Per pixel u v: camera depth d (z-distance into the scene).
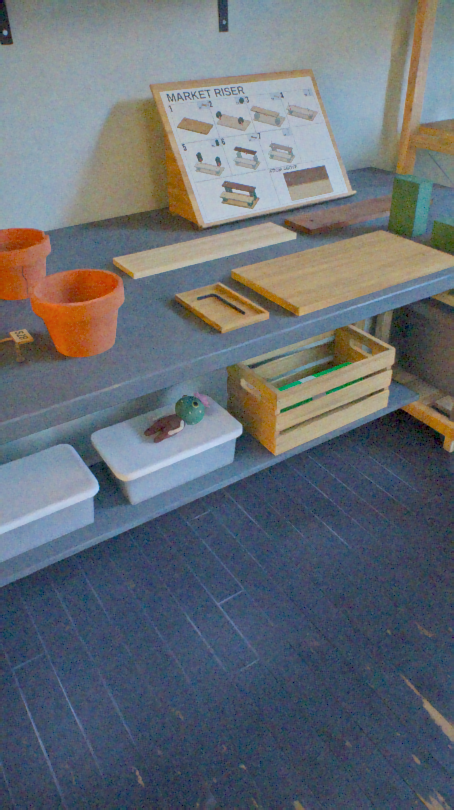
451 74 1.850
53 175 1.350
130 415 1.784
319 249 1.200
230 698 1.357
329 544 1.728
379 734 1.285
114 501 1.527
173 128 1.332
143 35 1.317
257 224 1.384
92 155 1.376
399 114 1.811
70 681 1.398
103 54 1.291
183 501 1.531
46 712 1.339
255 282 1.070
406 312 2.274
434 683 1.377
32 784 1.217
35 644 1.480
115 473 1.445
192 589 1.607
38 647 1.473
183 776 1.224
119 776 1.226
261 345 0.939
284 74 1.478
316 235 1.314
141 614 1.546
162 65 1.368
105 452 1.497
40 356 0.896
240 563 1.677
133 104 1.373
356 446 2.096
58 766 1.245
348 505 1.857
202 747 1.270
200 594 1.593
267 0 1.431
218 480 1.585
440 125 1.795
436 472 1.976
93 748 1.273
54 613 1.553
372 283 1.056
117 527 1.452
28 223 1.369
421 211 1.270
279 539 1.748
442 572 1.638
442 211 1.437
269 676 1.399
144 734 1.295
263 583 1.619
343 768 1.231
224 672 1.410
